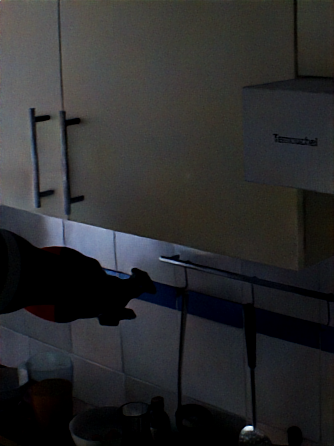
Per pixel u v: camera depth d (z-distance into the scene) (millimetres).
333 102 1057
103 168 1513
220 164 1350
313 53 1222
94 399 2164
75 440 1863
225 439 1906
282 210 1291
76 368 2190
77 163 1553
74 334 2173
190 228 1407
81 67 1513
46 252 1513
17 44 1615
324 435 1739
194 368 1930
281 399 1793
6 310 1455
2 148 1687
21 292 1453
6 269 1411
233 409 1878
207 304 1878
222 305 1853
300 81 1194
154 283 1968
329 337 1698
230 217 1353
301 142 1092
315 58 1221
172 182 1417
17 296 1448
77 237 2110
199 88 1355
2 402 2076
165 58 1389
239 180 1332
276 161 1120
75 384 2206
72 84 1533
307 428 1763
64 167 1510
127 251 2007
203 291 1880
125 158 1476
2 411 2106
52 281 1499
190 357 1933
